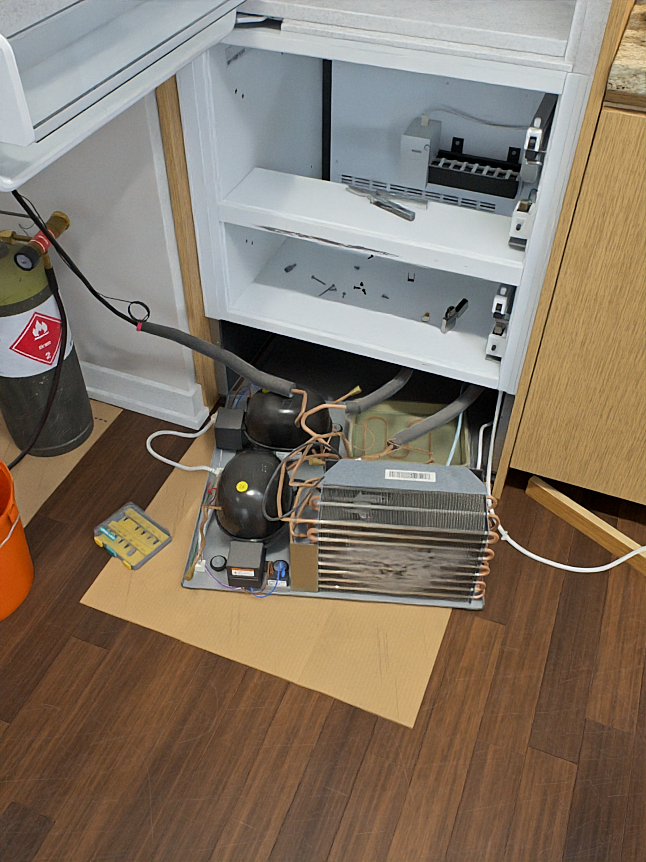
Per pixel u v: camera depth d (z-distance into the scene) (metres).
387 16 1.180
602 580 1.555
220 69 1.377
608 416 1.447
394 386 1.664
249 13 1.262
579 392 1.436
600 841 1.215
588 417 1.466
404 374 1.704
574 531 1.641
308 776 1.284
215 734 1.333
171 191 1.483
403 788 1.271
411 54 1.189
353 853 1.202
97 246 1.610
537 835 1.221
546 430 1.525
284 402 1.647
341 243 1.464
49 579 1.552
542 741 1.326
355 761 1.301
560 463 1.568
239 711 1.362
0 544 1.372
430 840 1.216
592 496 1.709
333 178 1.986
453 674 1.412
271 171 1.598
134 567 1.555
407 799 1.259
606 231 1.216
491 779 1.281
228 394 1.901
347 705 1.370
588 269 1.269
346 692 1.383
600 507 1.687
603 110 1.102
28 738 1.327
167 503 1.686
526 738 1.330
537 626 1.482
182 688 1.391
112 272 1.644
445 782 1.278
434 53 1.176
